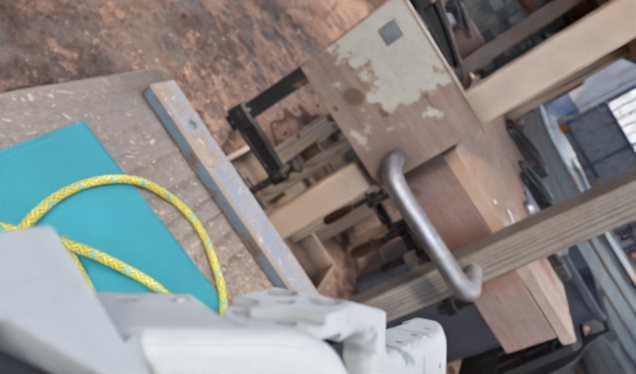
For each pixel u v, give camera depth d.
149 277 0.282
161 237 0.310
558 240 0.542
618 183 0.517
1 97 0.270
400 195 0.502
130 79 0.363
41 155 0.269
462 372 2.333
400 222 1.158
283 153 1.875
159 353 0.060
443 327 2.086
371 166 0.569
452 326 2.068
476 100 0.524
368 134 0.557
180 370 0.060
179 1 2.180
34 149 0.267
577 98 12.130
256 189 0.843
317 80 0.557
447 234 0.626
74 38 1.549
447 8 1.095
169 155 0.357
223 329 0.062
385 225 1.174
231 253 0.360
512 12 11.666
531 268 0.610
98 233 0.274
